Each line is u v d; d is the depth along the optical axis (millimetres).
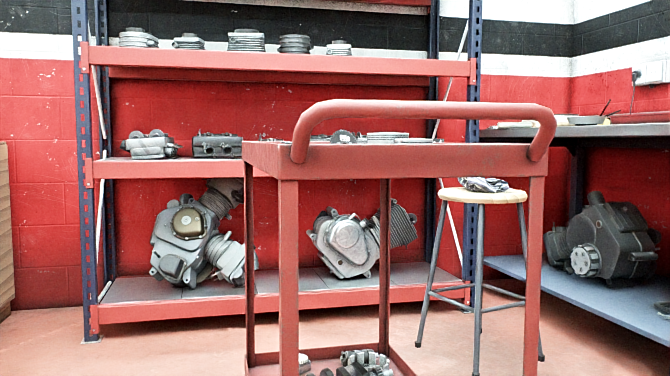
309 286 2423
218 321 2365
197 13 2581
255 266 2397
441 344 2107
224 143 2345
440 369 1878
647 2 2551
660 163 2494
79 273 2557
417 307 2571
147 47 2217
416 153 806
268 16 2660
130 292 2320
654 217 2533
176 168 2138
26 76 2432
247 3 2631
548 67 3050
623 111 2709
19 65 2421
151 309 2163
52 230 2513
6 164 2368
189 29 2578
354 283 2476
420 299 2439
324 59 2240
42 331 2236
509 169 845
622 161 2721
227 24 2618
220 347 2070
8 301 2363
